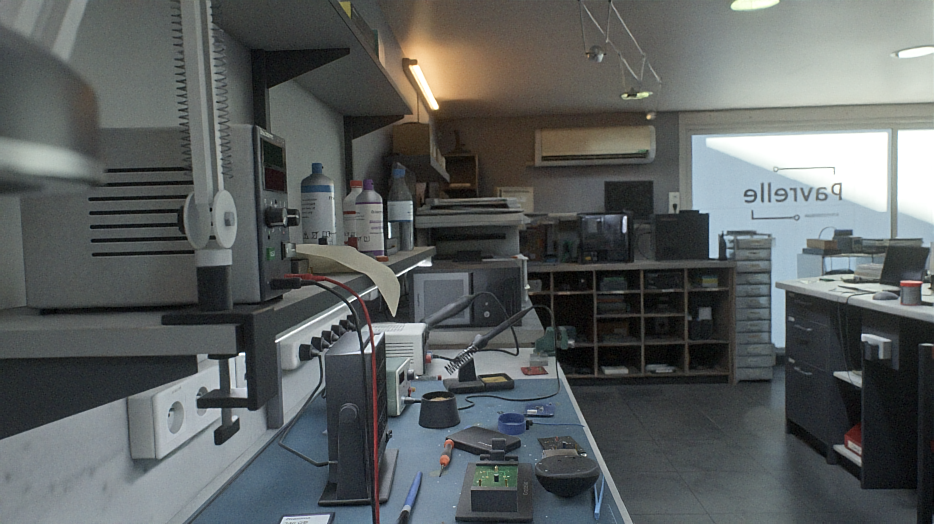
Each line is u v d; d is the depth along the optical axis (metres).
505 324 1.425
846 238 4.935
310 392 1.439
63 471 0.631
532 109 4.951
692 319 5.102
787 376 3.559
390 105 1.703
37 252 0.497
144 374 0.437
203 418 0.850
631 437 3.612
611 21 2.814
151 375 0.437
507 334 1.915
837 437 3.126
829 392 3.116
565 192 5.277
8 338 0.429
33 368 0.440
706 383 4.739
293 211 0.556
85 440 0.665
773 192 5.253
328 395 0.840
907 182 5.258
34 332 0.428
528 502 0.819
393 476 0.938
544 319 5.176
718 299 4.894
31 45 0.141
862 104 5.135
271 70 1.148
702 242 4.702
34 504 0.590
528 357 1.748
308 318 0.584
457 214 2.507
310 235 1.198
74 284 0.499
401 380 1.238
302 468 0.979
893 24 2.974
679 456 3.304
